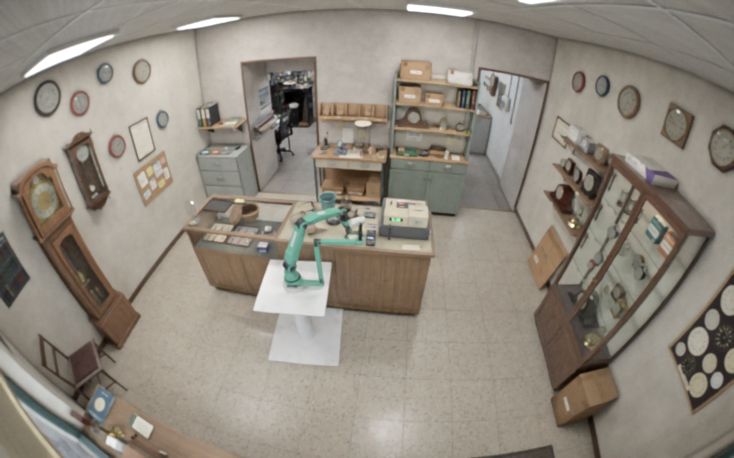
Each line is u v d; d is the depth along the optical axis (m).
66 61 1.311
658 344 1.268
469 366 2.384
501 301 3.008
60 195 1.438
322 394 2.141
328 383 2.231
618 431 1.329
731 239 0.777
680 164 1.251
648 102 1.527
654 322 1.371
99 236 2.131
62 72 1.308
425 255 2.287
